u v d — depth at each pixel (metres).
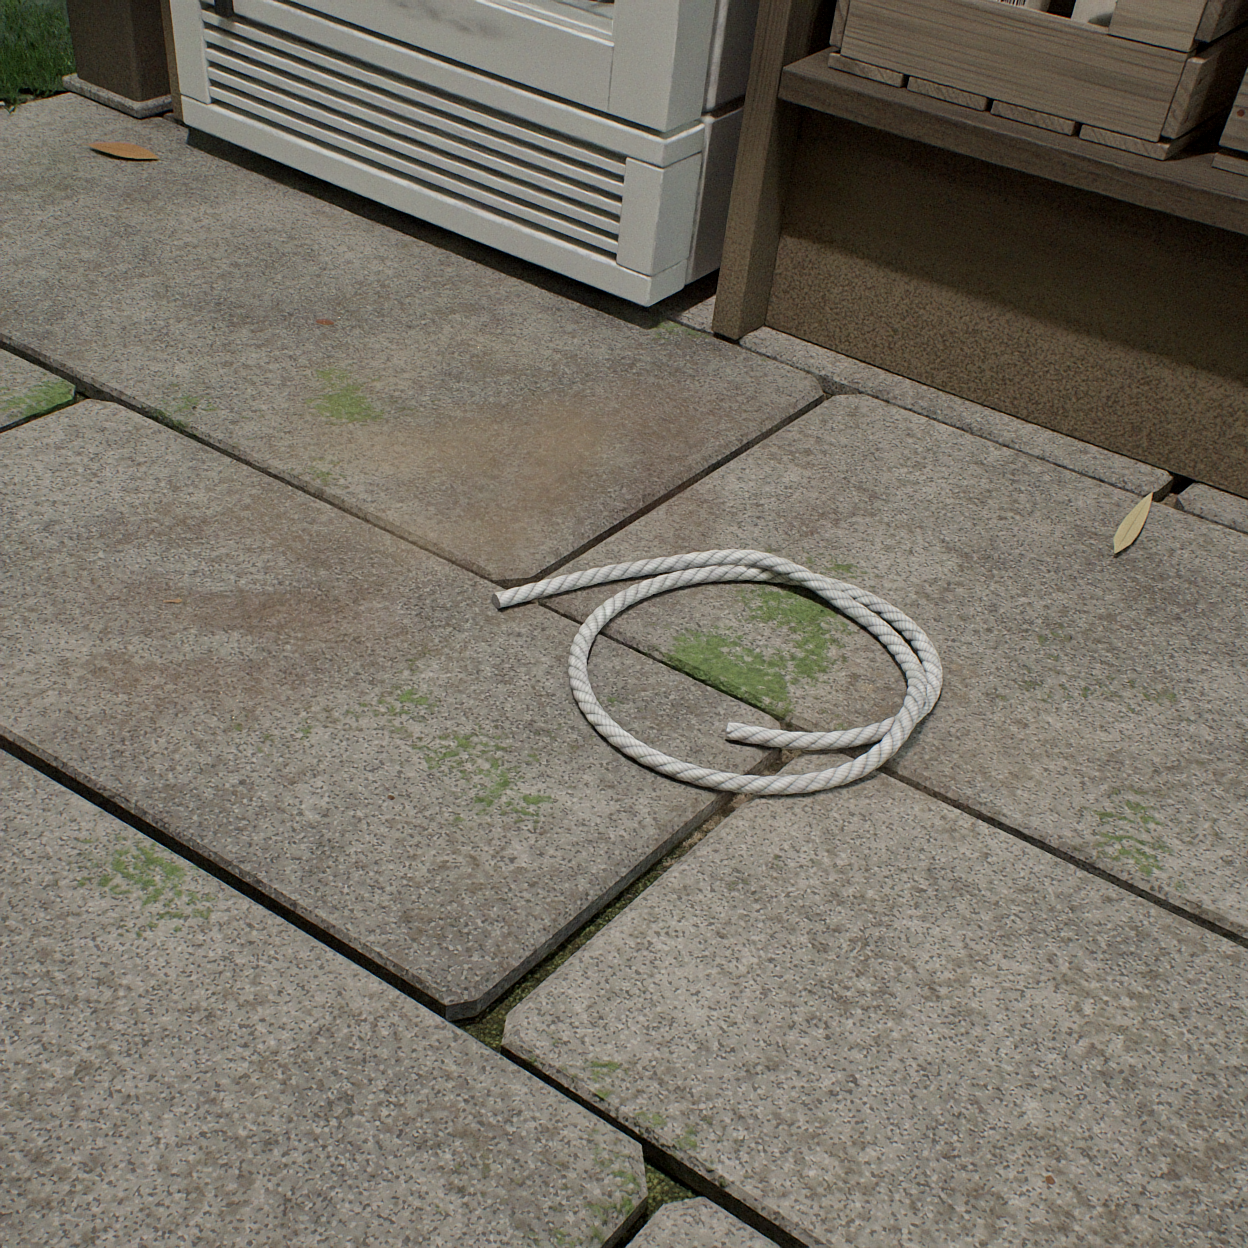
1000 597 0.983
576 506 1.027
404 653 0.901
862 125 1.110
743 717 0.879
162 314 1.177
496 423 1.098
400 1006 0.713
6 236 1.248
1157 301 1.055
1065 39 0.996
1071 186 1.015
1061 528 1.046
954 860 0.807
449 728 0.855
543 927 0.754
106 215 1.290
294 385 1.116
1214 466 1.087
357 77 1.253
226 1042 0.693
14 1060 0.681
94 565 0.943
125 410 1.075
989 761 0.866
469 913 0.757
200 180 1.354
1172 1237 0.658
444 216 1.268
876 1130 0.683
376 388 1.122
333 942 0.750
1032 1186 0.669
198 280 1.221
